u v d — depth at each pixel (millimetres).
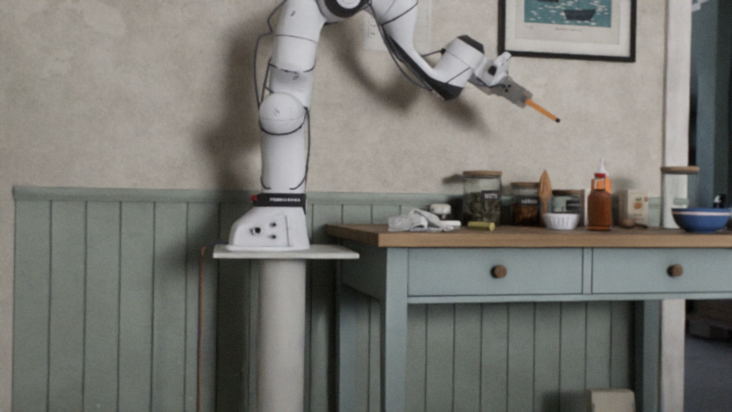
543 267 2038
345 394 2404
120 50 2320
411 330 2540
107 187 2316
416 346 2544
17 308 2255
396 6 2138
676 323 2767
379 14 2155
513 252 2018
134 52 2329
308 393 2463
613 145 2714
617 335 2719
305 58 2058
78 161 2296
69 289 2287
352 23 2487
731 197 6049
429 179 2555
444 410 2570
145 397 2343
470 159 2589
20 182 2259
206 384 2385
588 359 2694
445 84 2238
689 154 6518
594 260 2073
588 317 2692
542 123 2649
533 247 2031
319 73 2463
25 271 2258
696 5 6434
